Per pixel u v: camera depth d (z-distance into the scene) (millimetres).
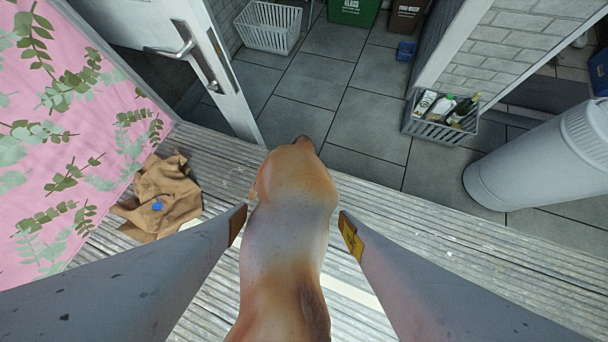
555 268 425
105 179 526
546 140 819
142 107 557
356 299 428
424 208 497
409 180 1319
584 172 736
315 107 1639
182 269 51
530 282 418
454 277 53
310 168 114
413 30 1887
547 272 423
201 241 64
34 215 419
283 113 1639
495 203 1124
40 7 343
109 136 503
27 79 354
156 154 629
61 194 450
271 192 102
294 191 101
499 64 1140
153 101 574
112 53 442
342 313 420
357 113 1581
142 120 568
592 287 407
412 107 1324
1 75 328
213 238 70
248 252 97
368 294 431
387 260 62
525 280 420
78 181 472
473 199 1237
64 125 419
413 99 1358
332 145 1476
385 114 1556
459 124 1435
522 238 453
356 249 84
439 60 1246
